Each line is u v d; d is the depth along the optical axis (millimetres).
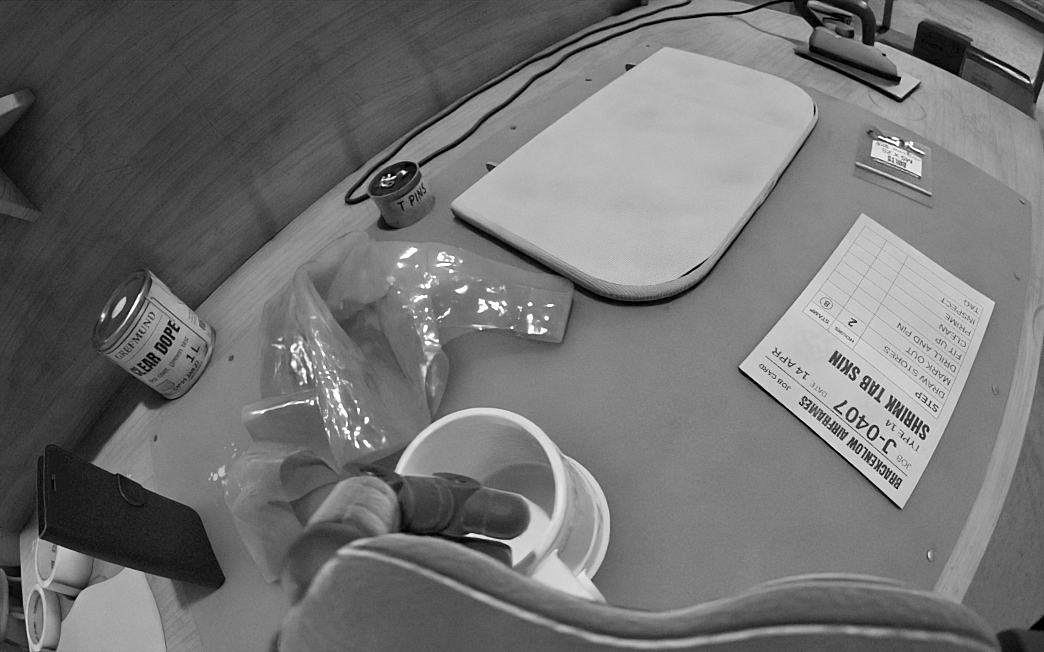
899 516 189
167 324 387
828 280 288
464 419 204
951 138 332
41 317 349
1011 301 219
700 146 390
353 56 476
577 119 456
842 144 363
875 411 228
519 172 426
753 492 232
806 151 370
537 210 387
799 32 528
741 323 294
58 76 248
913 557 172
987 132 320
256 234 524
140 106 337
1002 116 325
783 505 221
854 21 1218
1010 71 859
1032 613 439
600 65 570
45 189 296
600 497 251
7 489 362
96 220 361
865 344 254
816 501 215
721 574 212
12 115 200
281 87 441
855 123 376
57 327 371
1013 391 191
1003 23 1899
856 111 387
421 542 59
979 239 258
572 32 662
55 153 287
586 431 285
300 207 548
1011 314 215
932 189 302
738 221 324
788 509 219
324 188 557
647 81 469
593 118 456
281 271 490
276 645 59
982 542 156
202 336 437
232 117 421
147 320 362
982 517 164
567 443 284
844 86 424
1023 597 481
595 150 415
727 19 593
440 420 203
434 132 570
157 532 251
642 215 358
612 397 293
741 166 358
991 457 180
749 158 358
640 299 320
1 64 188
